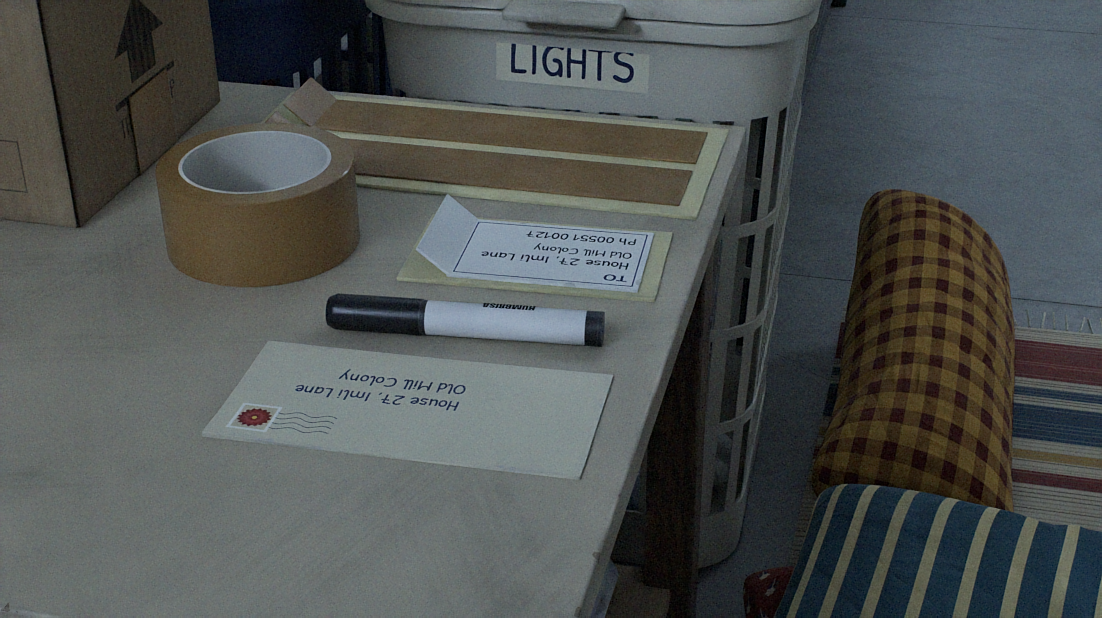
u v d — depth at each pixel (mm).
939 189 1982
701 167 924
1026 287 1761
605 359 743
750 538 1375
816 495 1320
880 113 2196
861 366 1382
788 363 1626
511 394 716
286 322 776
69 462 674
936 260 1460
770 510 1410
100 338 764
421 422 697
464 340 760
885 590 1055
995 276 1499
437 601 594
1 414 707
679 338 779
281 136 860
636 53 1088
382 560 615
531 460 670
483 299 794
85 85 853
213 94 1010
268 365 740
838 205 1945
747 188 1444
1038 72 2325
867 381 1359
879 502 1139
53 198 859
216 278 807
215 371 737
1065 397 1558
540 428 691
